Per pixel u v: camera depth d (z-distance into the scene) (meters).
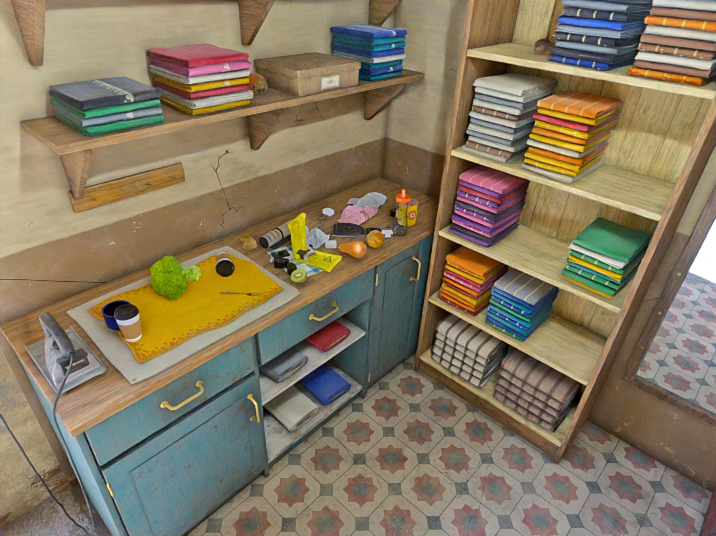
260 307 1.570
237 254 1.837
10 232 1.382
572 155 1.561
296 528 1.806
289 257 1.848
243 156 1.877
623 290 1.722
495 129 1.724
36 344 1.373
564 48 1.469
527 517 1.881
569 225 1.976
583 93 1.683
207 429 1.540
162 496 1.510
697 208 1.648
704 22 1.210
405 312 2.269
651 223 1.758
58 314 1.508
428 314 2.322
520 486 1.992
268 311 1.556
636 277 1.545
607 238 1.684
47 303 1.544
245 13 1.598
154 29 1.446
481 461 2.084
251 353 1.554
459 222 1.987
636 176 1.692
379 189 2.432
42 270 1.490
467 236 1.978
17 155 1.317
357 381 2.319
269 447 1.994
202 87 1.373
